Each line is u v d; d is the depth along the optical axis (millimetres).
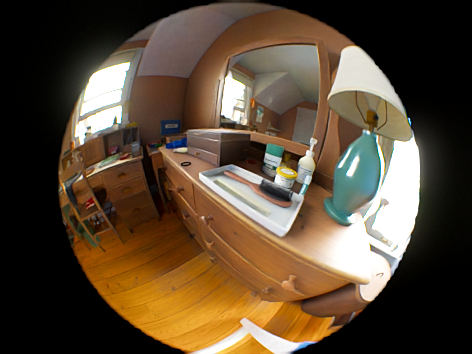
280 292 234
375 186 100
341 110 197
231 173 333
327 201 242
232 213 218
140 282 322
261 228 181
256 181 333
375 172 98
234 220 257
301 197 250
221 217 297
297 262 161
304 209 236
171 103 1005
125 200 587
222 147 364
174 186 627
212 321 249
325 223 191
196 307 332
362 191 124
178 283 469
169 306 263
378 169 92
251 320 279
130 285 236
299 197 254
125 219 604
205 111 906
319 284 126
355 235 141
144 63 334
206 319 256
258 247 228
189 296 401
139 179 656
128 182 577
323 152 333
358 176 132
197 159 468
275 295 264
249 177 351
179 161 426
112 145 608
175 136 915
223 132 358
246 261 298
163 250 680
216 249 448
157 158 774
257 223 191
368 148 108
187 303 342
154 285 368
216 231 360
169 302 295
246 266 310
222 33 364
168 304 276
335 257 110
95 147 351
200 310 317
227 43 431
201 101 903
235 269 407
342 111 197
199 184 289
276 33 195
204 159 440
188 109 1112
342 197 180
